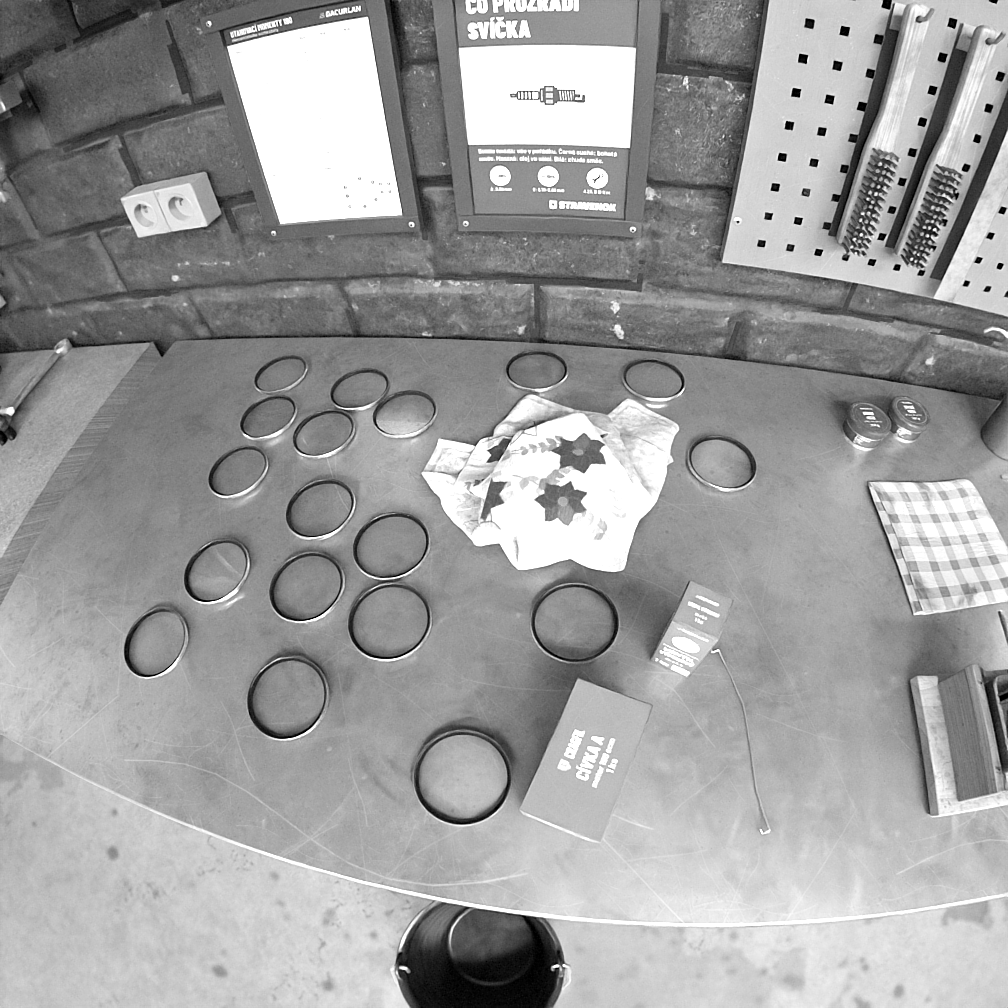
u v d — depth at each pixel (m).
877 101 0.408
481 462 0.609
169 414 0.726
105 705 0.456
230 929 0.950
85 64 0.460
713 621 0.397
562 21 0.424
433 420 0.675
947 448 0.620
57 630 0.508
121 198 0.593
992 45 0.299
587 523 0.521
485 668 0.484
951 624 0.470
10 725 0.431
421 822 0.399
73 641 0.500
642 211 0.582
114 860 1.023
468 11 0.424
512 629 0.507
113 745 0.430
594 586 0.522
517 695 0.467
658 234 0.626
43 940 0.852
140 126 0.555
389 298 0.765
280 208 0.637
